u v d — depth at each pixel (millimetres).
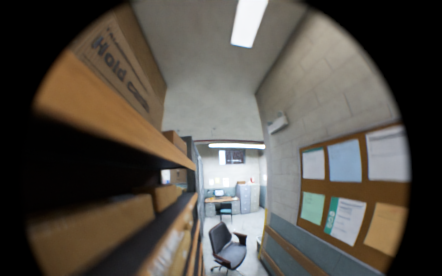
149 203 349
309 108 492
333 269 256
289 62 456
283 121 786
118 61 71
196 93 1289
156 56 529
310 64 296
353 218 236
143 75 162
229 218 3497
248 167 4418
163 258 179
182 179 1496
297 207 761
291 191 859
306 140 613
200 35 394
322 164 484
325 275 282
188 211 546
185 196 843
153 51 460
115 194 416
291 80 545
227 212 3062
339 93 221
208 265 1396
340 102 241
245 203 3762
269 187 1294
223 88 1201
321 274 315
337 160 360
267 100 1025
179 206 551
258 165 4454
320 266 363
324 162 466
